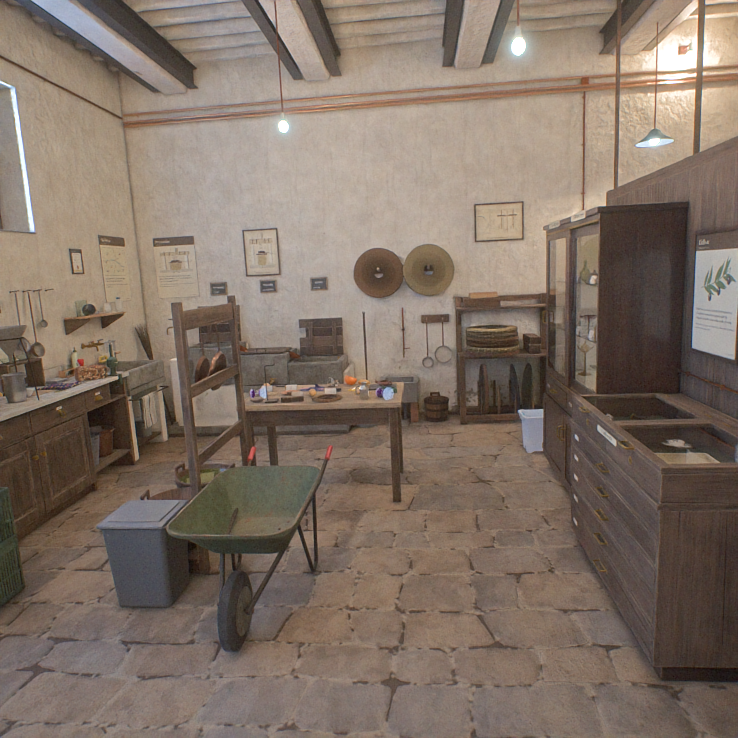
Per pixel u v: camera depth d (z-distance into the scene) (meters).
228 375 3.584
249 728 2.019
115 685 2.269
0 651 2.518
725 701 2.027
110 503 4.195
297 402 3.943
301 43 4.944
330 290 6.258
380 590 2.869
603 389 3.137
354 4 4.761
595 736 1.908
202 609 2.777
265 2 4.160
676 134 5.648
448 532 3.473
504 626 2.526
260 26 4.607
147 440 5.430
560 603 2.678
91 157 5.529
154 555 2.738
